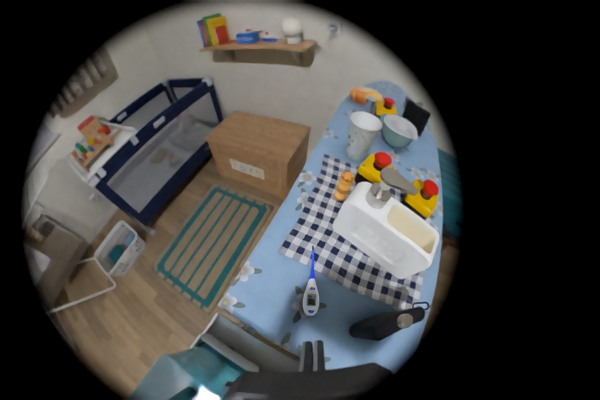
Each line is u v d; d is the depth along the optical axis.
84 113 1.103
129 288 1.300
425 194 0.289
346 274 0.313
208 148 1.648
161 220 1.578
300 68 0.927
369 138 0.365
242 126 1.344
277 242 0.370
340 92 0.916
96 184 0.924
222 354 0.255
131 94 1.369
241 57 1.049
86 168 0.862
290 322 0.291
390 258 0.272
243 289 0.335
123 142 0.963
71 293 1.341
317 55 0.803
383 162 0.324
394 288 0.278
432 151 0.416
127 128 1.010
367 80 0.759
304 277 0.326
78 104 1.023
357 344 0.248
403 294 0.268
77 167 0.963
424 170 0.389
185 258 1.356
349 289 0.298
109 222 1.687
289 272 0.336
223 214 1.495
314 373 0.095
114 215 1.722
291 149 1.136
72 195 1.290
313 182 0.428
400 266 0.257
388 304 0.268
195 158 1.566
